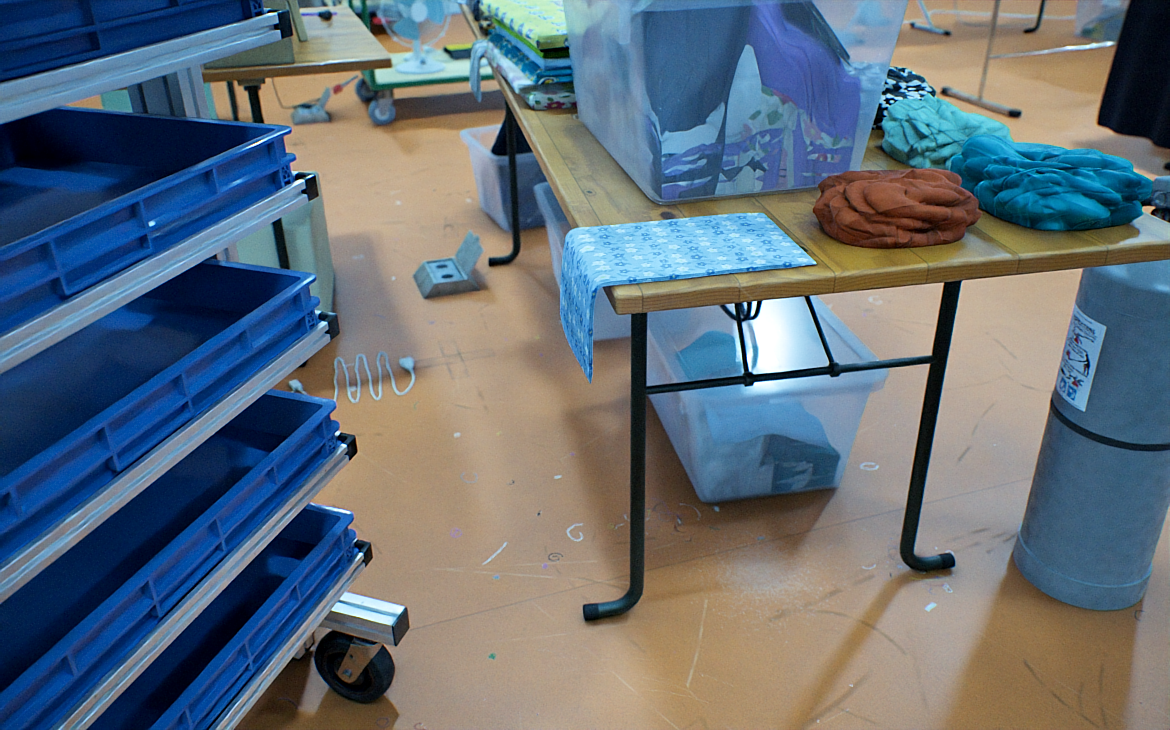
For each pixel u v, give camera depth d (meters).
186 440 0.998
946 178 1.168
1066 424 1.580
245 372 1.093
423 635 1.634
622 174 1.409
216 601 1.299
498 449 2.121
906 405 2.254
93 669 0.942
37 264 0.815
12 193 1.105
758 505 1.928
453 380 2.396
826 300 2.764
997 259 1.109
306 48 2.295
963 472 2.018
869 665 1.560
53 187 1.122
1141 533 1.593
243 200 1.049
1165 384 1.461
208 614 1.277
